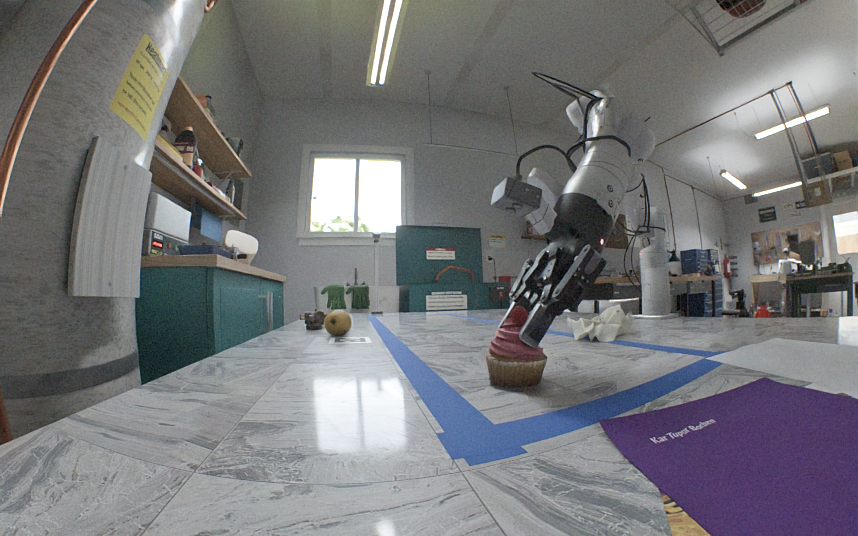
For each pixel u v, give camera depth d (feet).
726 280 13.307
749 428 0.287
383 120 8.819
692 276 8.498
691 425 0.401
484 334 2.214
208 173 5.108
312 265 8.105
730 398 0.433
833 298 5.076
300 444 0.525
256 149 7.917
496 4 4.801
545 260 1.038
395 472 0.444
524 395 0.810
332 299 6.271
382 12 4.286
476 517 0.315
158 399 0.614
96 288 0.844
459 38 6.063
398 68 7.307
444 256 8.725
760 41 2.389
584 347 1.425
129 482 0.251
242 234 3.942
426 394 0.876
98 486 0.202
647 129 0.979
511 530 0.278
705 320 1.740
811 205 3.272
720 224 13.528
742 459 0.225
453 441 0.557
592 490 0.324
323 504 0.341
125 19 0.665
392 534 0.286
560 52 6.088
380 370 1.190
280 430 0.580
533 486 0.370
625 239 10.612
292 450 0.496
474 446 0.528
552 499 0.327
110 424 0.392
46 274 0.593
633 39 4.816
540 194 0.945
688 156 10.121
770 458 0.180
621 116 0.982
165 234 2.437
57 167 0.594
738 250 12.832
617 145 0.962
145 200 1.215
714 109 6.190
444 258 8.718
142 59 0.916
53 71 0.408
